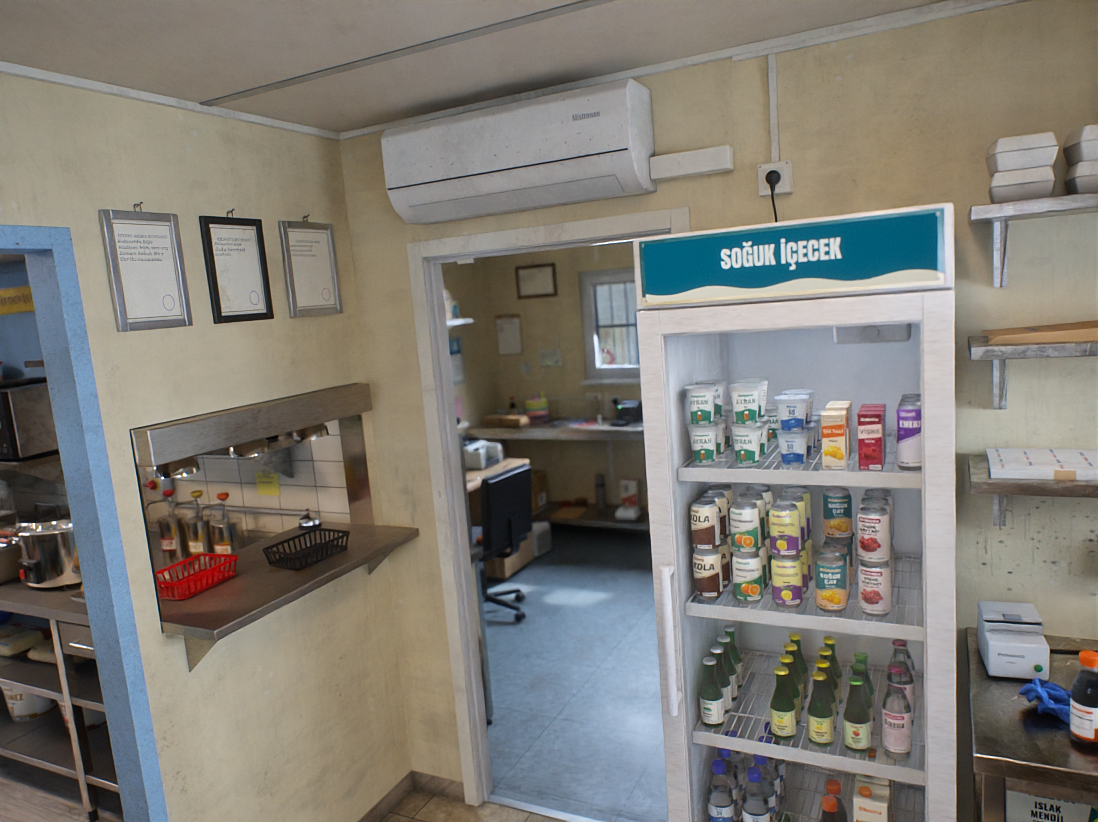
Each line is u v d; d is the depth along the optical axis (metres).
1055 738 1.575
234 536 3.086
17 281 3.681
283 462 3.047
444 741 2.982
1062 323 1.885
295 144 2.549
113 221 1.979
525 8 1.687
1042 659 1.775
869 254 1.474
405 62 1.989
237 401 2.334
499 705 3.675
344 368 2.751
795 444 1.707
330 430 2.968
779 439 1.730
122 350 2.009
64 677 2.957
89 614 2.030
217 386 2.271
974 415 2.001
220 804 2.272
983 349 1.723
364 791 2.833
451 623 2.861
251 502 3.224
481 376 6.263
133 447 2.033
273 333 2.461
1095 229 1.826
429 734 3.010
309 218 2.603
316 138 2.634
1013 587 2.028
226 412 2.244
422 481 2.821
